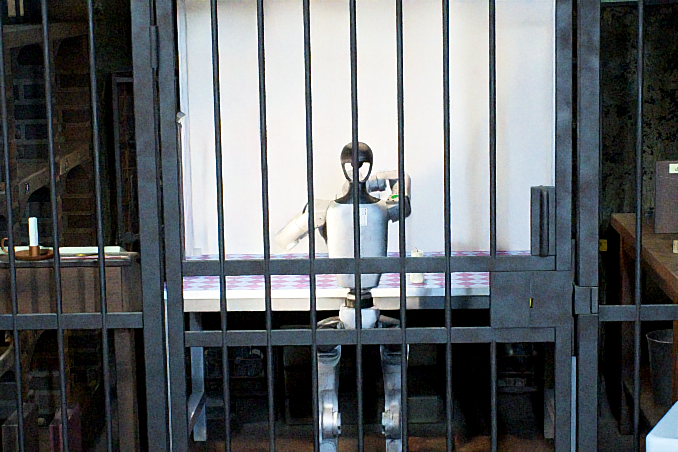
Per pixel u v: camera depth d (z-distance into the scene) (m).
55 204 3.792
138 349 4.325
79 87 6.210
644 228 5.845
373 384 6.453
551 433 6.176
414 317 6.507
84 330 6.364
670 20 6.663
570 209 3.762
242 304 5.457
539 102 6.029
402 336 3.826
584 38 3.683
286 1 6.005
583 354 3.805
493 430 3.858
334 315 6.554
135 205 6.802
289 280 5.597
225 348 3.840
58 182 5.659
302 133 6.084
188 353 6.668
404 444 3.869
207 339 3.838
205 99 6.077
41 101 5.555
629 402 6.246
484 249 6.129
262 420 6.585
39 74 5.539
